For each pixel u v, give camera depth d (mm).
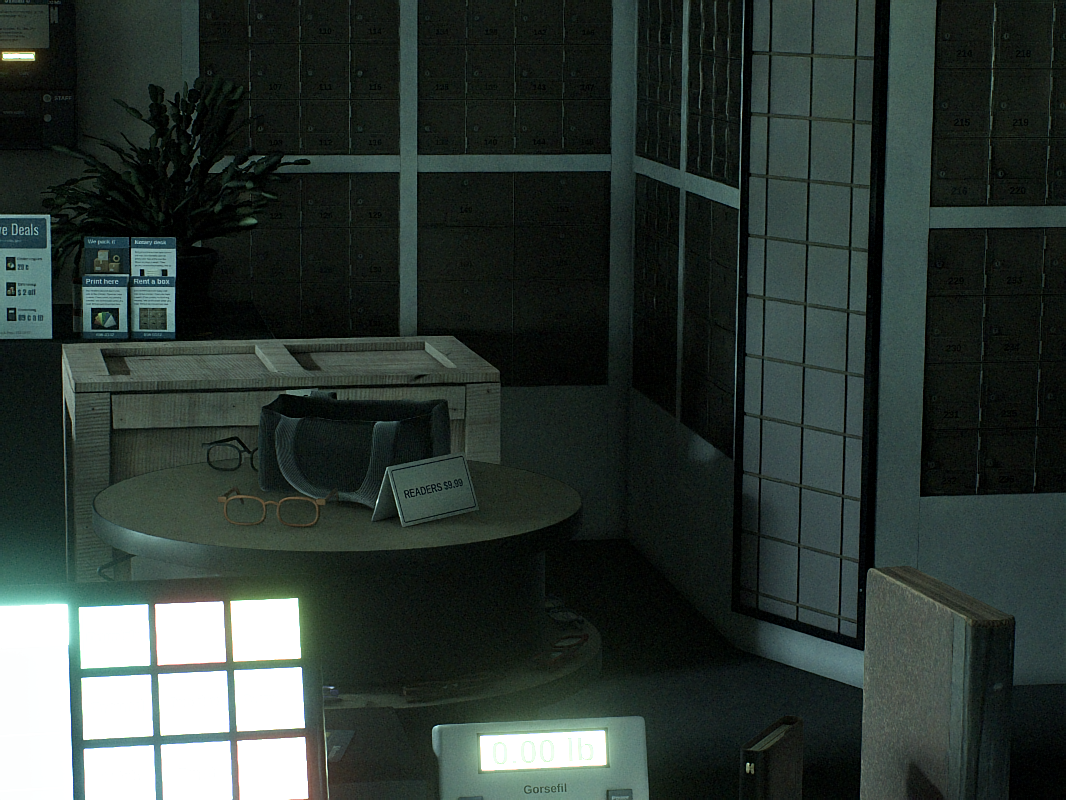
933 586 2189
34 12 7337
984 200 6276
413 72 7757
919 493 6361
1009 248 6309
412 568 3258
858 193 6272
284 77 7696
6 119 7477
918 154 6223
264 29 7664
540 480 3696
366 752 2058
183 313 6335
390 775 2000
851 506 6390
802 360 6484
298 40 7686
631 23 7853
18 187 7602
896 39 6167
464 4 7757
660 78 7544
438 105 7793
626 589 7449
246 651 1783
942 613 2125
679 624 7058
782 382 6551
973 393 6352
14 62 7349
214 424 4864
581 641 3508
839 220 6333
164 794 1750
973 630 2078
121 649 1766
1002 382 6361
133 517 3423
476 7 7767
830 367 6405
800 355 6488
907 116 6203
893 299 6269
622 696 6355
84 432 4814
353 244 7812
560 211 7912
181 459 4880
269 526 3376
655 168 7619
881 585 2234
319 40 7697
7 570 5943
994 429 6374
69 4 7351
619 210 7938
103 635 1765
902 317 6281
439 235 7856
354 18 7705
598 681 6487
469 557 3292
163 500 3533
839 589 6453
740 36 6673
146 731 1757
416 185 7813
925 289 6280
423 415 3540
